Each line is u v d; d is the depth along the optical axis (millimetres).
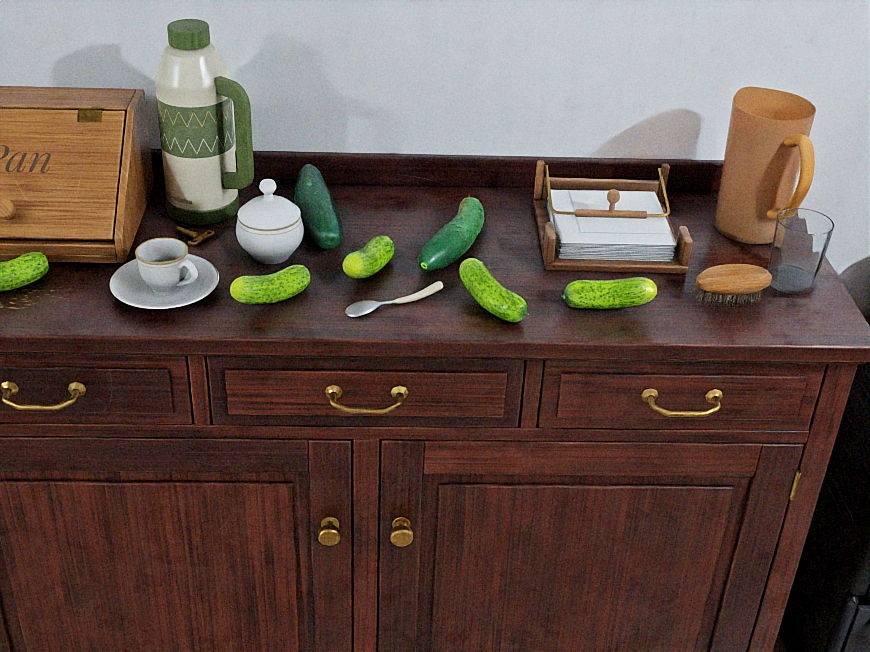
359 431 1522
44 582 1661
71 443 1518
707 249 1635
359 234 1635
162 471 1549
